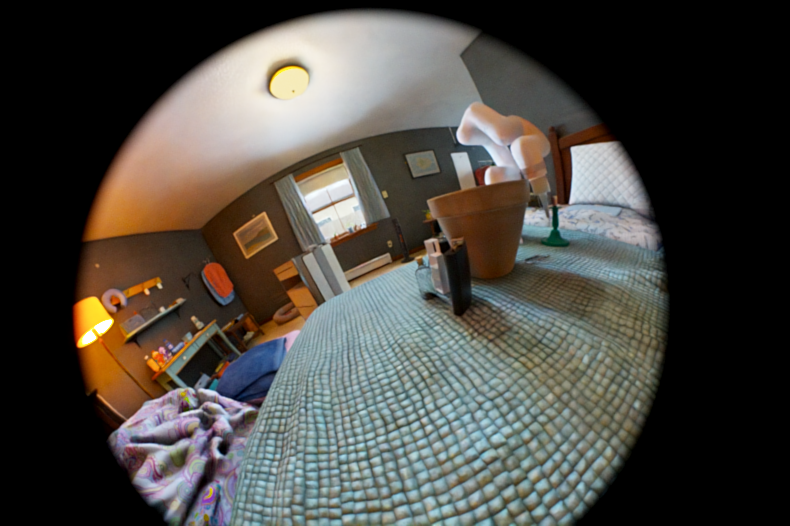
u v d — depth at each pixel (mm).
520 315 213
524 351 163
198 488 100
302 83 560
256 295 2804
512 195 189
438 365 213
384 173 2359
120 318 543
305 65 433
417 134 2070
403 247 2677
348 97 961
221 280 2145
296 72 449
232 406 283
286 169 1998
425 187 2582
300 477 125
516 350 171
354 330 380
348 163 2065
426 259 606
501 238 253
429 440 136
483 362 186
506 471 74
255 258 2518
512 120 197
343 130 1597
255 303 2864
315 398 232
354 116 1340
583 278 172
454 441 120
